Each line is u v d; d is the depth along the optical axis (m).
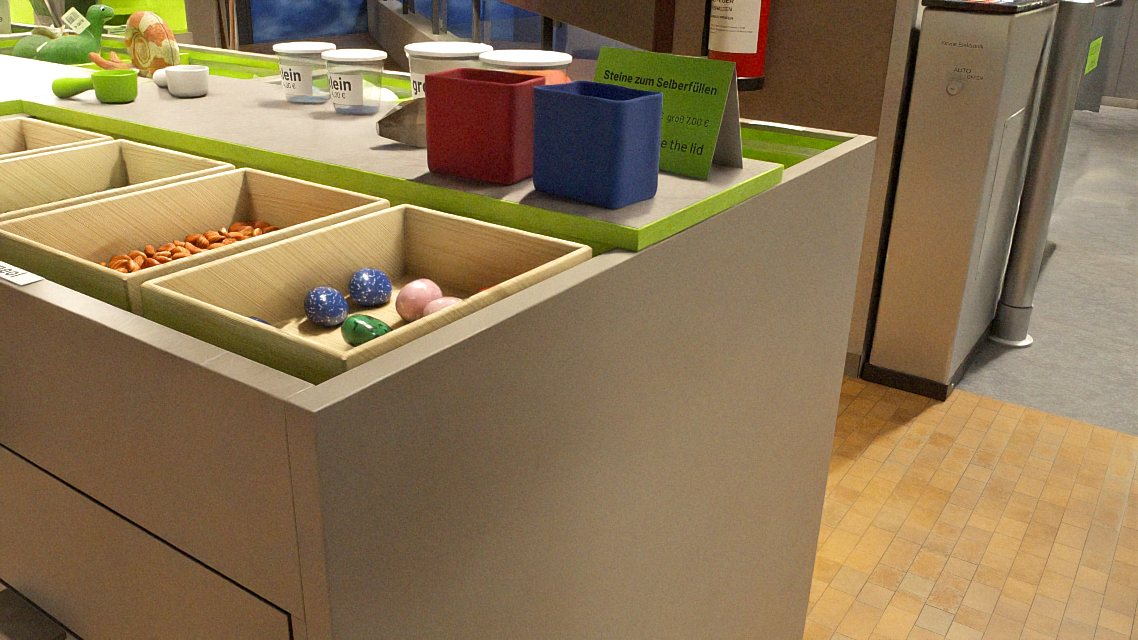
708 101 0.858
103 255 0.806
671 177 0.863
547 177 0.792
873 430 2.358
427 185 0.819
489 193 0.795
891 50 2.324
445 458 0.573
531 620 0.710
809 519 1.307
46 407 0.642
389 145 0.957
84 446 0.627
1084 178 4.969
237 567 0.560
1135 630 1.685
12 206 0.934
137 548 0.627
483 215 0.793
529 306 0.611
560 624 0.751
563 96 0.757
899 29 2.299
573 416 0.691
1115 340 2.933
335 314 0.705
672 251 0.762
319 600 0.520
